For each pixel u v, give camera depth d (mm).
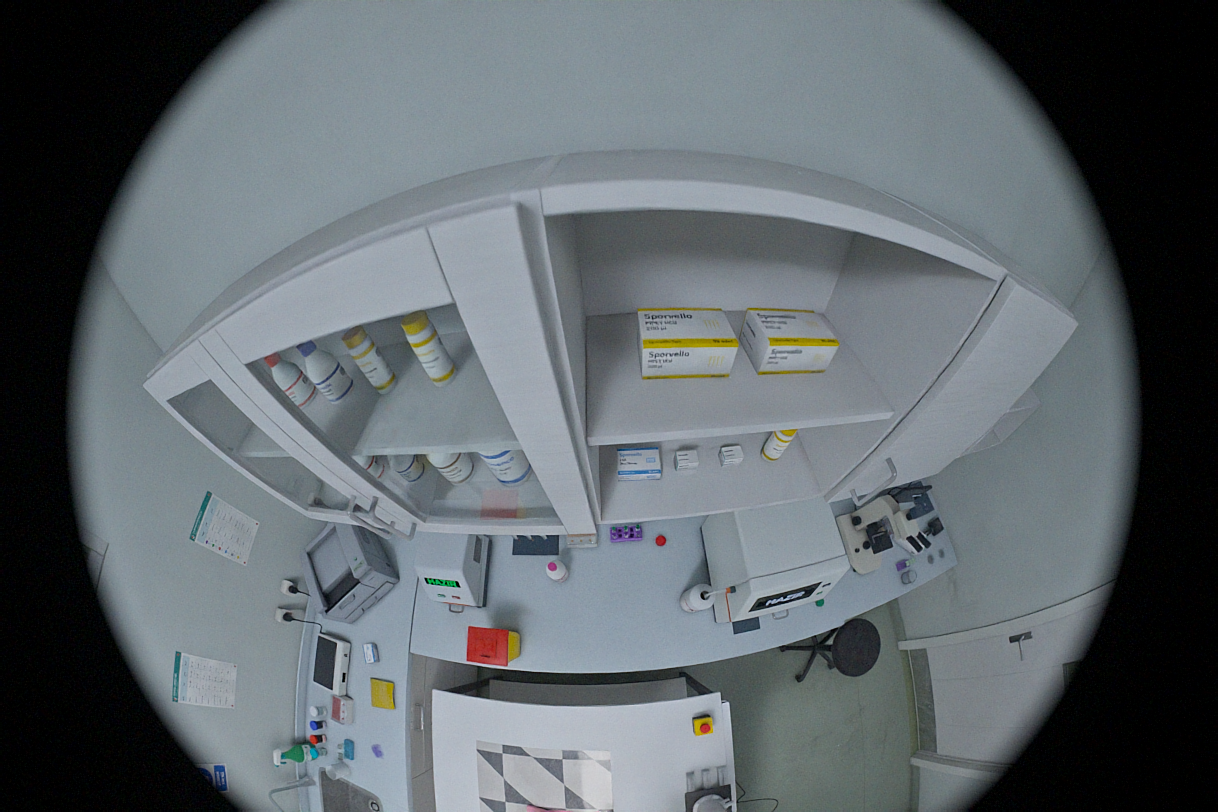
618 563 1153
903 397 337
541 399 262
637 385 414
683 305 515
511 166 269
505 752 740
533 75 229
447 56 187
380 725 676
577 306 370
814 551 719
